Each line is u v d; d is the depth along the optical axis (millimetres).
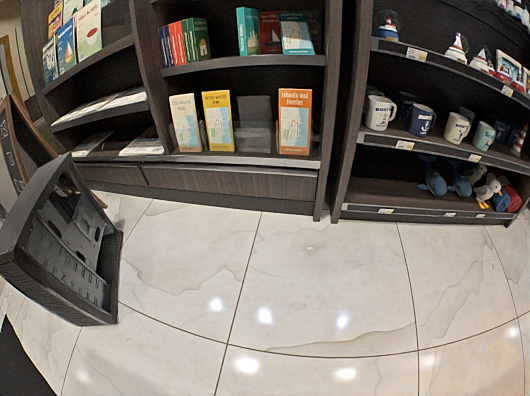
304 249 775
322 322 561
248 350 498
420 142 550
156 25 499
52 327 388
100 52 488
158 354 454
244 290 654
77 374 290
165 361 441
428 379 343
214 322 564
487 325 401
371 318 550
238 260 745
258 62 569
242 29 503
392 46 390
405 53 392
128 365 397
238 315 586
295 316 582
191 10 608
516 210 637
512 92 324
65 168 466
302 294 639
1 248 169
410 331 489
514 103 546
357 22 396
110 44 472
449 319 480
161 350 467
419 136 576
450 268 632
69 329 419
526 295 398
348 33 523
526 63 372
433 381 331
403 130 613
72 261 426
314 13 574
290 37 571
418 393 318
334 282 665
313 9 580
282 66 760
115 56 741
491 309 441
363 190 835
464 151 524
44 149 545
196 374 425
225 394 385
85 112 654
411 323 509
